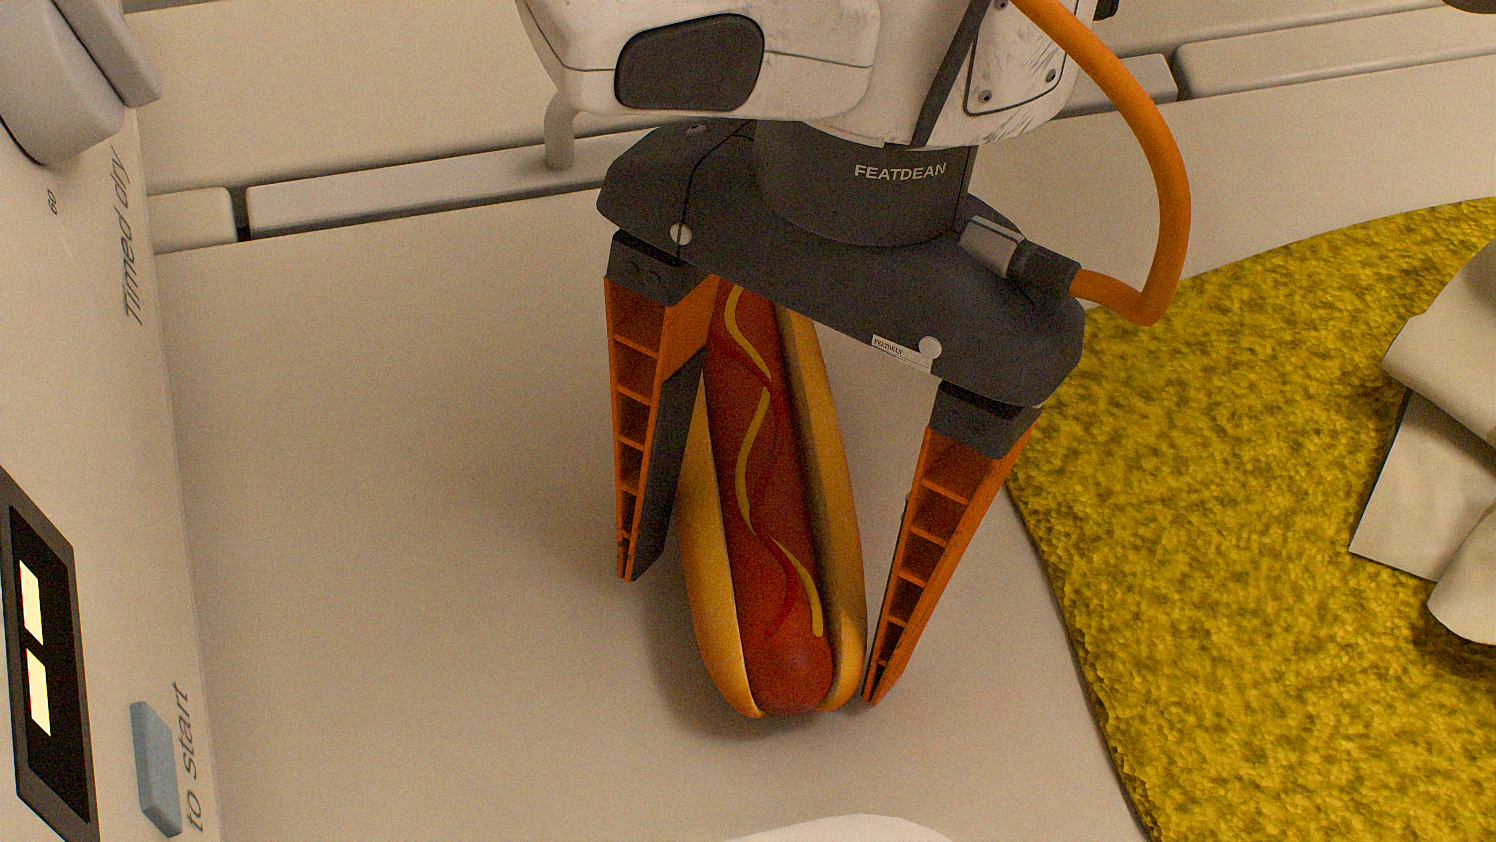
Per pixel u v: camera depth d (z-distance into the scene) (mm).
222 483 811
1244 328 847
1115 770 758
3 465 660
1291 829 744
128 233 823
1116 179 887
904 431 826
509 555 798
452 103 903
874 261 677
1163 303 659
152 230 869
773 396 794
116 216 818
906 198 665
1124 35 926
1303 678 774
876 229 669
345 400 830
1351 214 880
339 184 882
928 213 672
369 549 798
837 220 668
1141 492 810
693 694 771
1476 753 760
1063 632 784
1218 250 870
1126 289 669
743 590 758
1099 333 845
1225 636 781
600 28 609
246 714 765
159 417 792
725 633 748
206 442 820
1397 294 856
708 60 619
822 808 750
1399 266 862
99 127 755
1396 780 755
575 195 880
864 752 760
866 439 824
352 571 794
